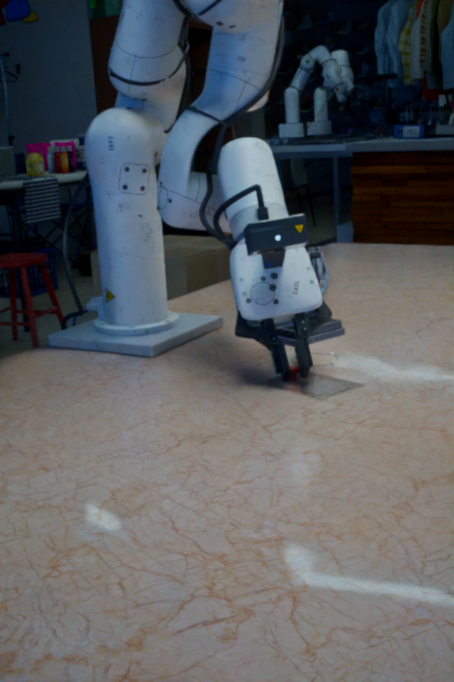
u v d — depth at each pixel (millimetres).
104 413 962
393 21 7834
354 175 3714
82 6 6612
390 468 770
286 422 902
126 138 1176
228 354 1175
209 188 1116
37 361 1194
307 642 522
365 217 3723
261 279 1037
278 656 510
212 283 3490
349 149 3673
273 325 1028
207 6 1032
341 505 703
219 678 492
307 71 5080
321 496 722
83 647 529
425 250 1944
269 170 1085
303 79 5105
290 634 531
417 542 635
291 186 7754
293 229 967
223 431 886
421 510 686
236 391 1013
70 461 829
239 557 629
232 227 1075
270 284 1035
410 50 7791
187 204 1113
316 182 11234
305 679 487
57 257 7178
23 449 866
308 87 10822
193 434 882
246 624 544
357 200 3730
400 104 13310
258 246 963
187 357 1171
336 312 1386
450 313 1337
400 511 686
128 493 749
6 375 1133
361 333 1246
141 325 1251
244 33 1083
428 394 964
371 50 12264
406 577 588
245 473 778
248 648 519
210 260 3463
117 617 560
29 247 5782
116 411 966
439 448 809
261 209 984
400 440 834
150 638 535
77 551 651
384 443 829
